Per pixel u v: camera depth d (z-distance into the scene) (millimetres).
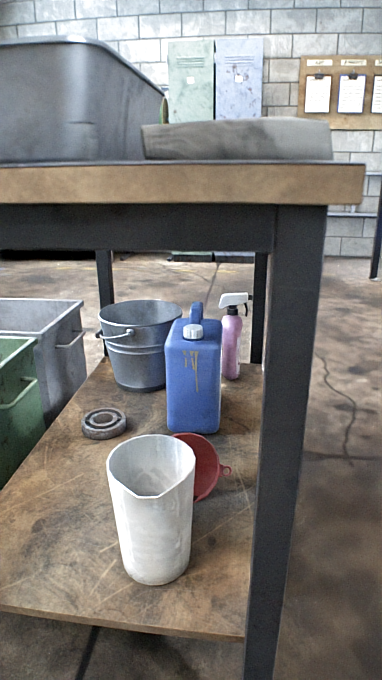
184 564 676
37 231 362
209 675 756
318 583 933
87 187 324
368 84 3743
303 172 301
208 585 663
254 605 498
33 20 3893
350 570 962
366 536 1053
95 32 3873
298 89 3848
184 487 602
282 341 371
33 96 327
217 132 356
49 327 1257
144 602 636
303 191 305
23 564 697
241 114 3542
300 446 408
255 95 3474
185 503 619
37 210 355
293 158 355
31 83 322
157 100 535
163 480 721
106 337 1174
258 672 547
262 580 481
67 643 810
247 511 811
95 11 3807
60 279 3534
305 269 346
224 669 766
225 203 317
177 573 667
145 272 3738
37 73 318
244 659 549
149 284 3357
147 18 3779
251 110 3521
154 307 1349
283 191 307
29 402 1176
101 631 835
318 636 820
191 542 743
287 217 333
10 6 3868
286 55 3757
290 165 300
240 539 748
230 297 1249
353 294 3074
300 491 1210
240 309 2759
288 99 3889
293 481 424
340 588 920
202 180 311
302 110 3894
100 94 345
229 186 311
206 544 739
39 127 338
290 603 889
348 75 3713
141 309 1354
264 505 440
